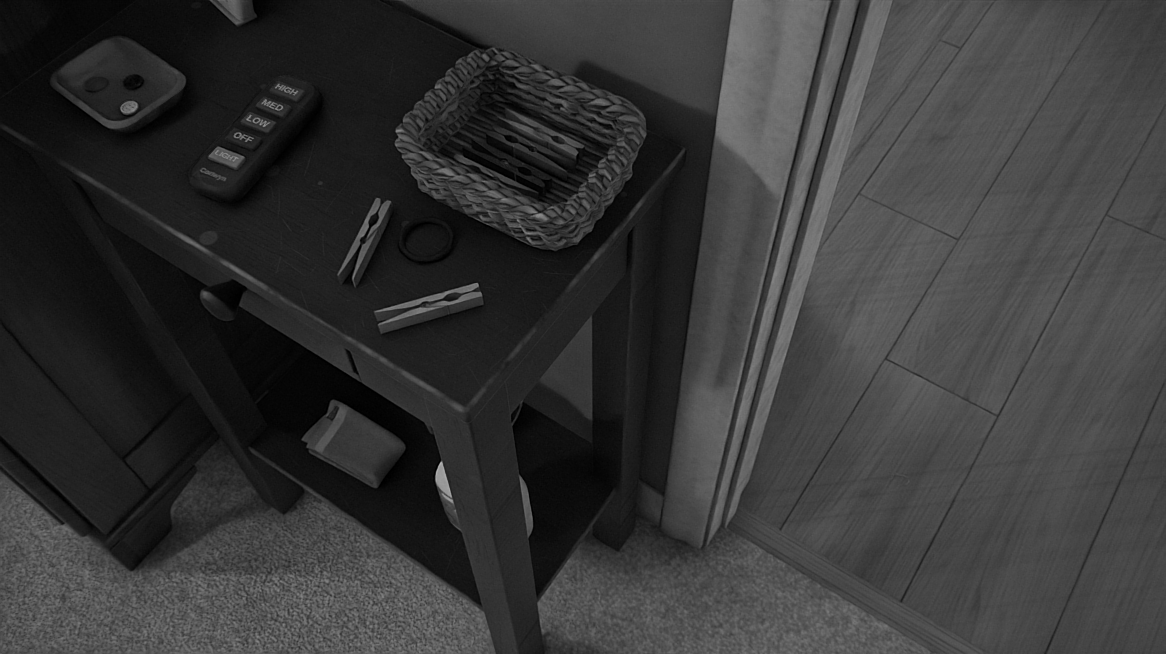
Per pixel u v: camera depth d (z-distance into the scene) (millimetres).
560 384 1316
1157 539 1427
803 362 1586
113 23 886
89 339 1154
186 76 850
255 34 878
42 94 840
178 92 821
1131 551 1418
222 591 1397
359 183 786
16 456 1160
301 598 1390
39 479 1207
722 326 977
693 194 875
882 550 1420
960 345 1600
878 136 1841
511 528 934
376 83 845
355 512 1242
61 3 928
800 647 1349
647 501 1398
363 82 846
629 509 1346
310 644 1357
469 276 738
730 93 740
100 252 978
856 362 1585
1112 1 2026
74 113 828
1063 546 1422
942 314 1632
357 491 1257
